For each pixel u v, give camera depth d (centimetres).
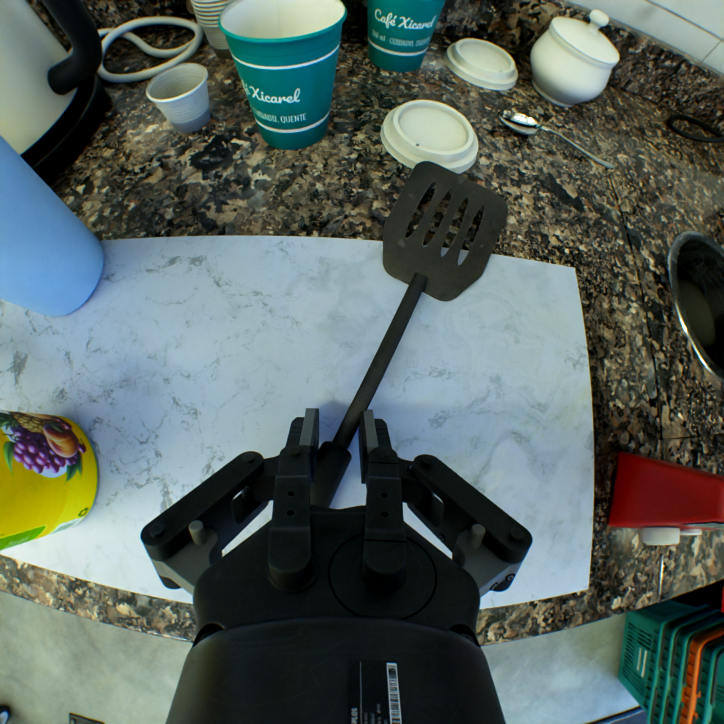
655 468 16.2
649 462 16.9
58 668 78.5
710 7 19.4
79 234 16.9
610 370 21.4
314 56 15.6
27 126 17.7
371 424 16.4
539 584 17.6
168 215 21.6
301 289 20.6
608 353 21.7
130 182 22.2
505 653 92.8
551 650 93.3
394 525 9.6
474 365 20.3
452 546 11.6
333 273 21.0
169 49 26.3
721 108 28.1
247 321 20.0
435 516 13.0
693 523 13.1
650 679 75.2
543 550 18.1
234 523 11.8
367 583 8.2
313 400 19.2
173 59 24.7
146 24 25.2
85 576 15.7
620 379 21.3
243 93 24.9
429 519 12.8
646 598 17.8
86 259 17.8
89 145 22.9
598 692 89.0
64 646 81.0
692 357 22.4
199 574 8.6
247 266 20.7
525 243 23.1
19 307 19.0
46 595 15.3
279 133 21.5
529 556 18.0
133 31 26.4
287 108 19.1
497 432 19.5
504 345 20.8
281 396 19.2
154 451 17.9
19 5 13.3
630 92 30.7
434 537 18.0
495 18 26.0
